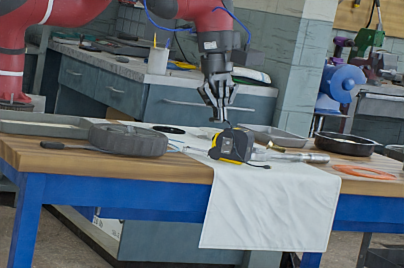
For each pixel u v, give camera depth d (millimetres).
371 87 5055
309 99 4000
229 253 4114
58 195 2109
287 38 3974
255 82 3983
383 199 2412
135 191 2171
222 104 2303
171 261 4026
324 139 2730
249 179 2219
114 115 4729
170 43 4939
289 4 3982
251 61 2206
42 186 2077
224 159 2294
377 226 2494
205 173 2184
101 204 2150
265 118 4009
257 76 3972
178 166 2157
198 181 2183
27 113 2439
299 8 3912
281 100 3976
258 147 2609
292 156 2436
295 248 2308
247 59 2193
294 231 2295
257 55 2213
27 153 2044
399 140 6133
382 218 2426
